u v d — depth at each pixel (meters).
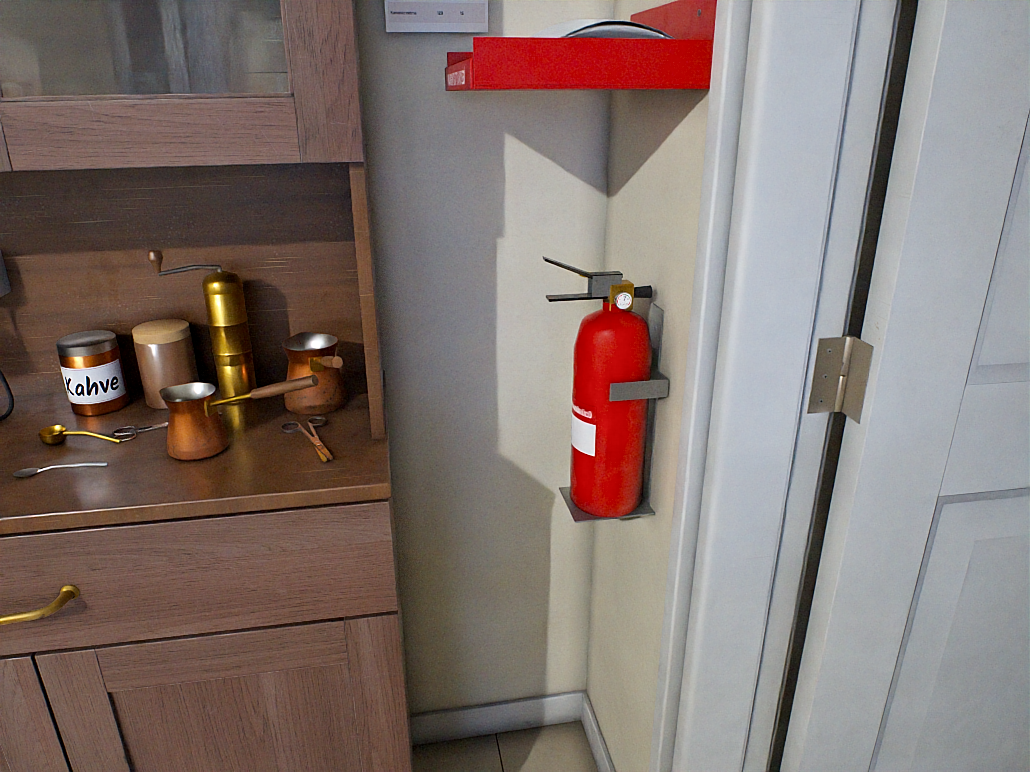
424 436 1.295
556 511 1.404
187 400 0.957
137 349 1.052
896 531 0.843
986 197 0.703
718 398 0.798
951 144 0.678
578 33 0.781
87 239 1.067
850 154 0.719
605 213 1.206
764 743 1.017
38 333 1.102
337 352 1.199
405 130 1.102
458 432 1.304
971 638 0.935
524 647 1.514
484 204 1.164
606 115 1.148
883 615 0.890
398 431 1.282
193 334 1.146
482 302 1.224
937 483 0.826
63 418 1.050
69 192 1.039
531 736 1.566
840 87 0.680
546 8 1.075
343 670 0.972
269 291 1.143
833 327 0.788
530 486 1.373
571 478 1.076
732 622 0.904
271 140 0.802
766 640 0.943
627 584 1.235
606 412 0.990
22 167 0.767
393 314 1.203
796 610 0.947
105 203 1.054
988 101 0.668
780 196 0.709
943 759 1.019
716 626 0.902
